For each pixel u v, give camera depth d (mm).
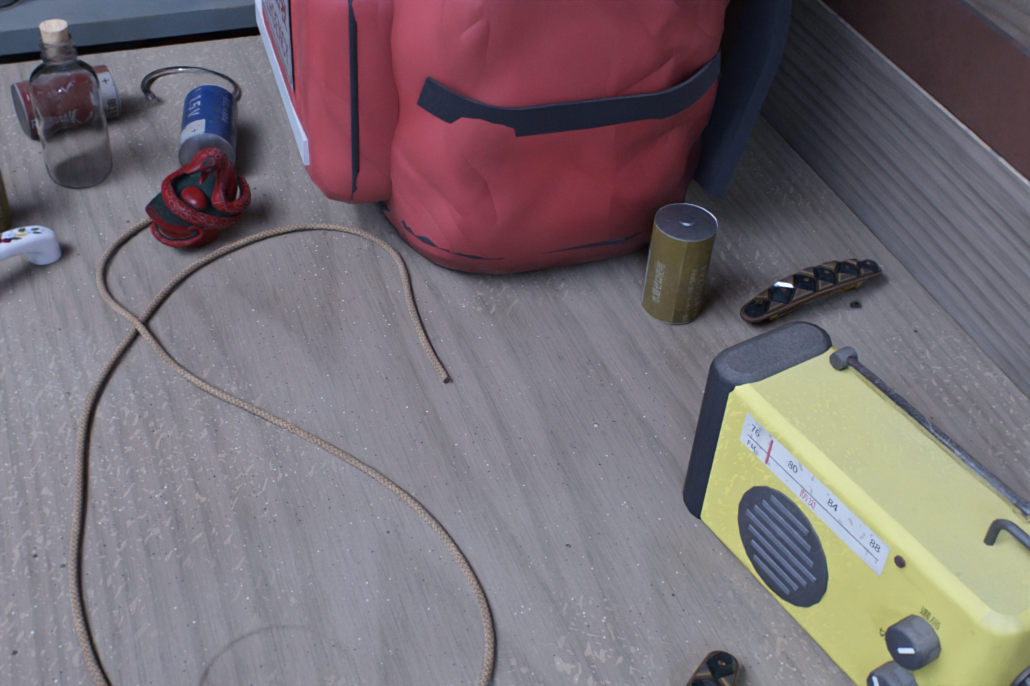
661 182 708
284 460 623
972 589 472
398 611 560
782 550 553
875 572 506
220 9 1602
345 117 669
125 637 541
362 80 656
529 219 693
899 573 493
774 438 535
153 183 792
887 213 796
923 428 527
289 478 614
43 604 551
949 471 517
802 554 541
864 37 788
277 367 673
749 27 736
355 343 691
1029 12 651
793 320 729
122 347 671
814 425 533
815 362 563
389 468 623
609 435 650
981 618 465
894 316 738
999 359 722
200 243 742
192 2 1608
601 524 605
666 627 562
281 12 702
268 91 883
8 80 873
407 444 636
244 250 747
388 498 609
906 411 533
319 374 671
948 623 478
